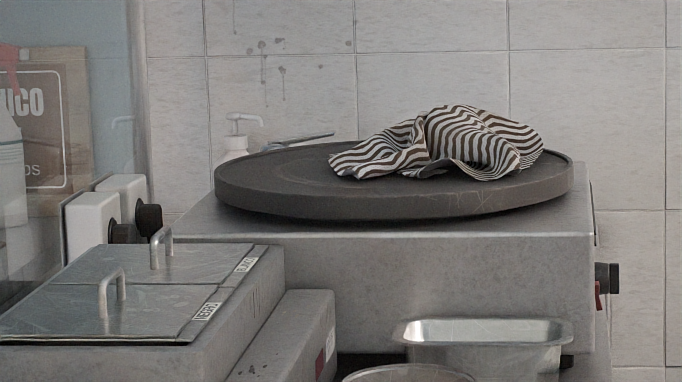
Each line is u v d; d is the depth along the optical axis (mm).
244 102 2519
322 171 1919
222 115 2527
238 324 1451
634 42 2430
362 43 2481
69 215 1802
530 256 1698
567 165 1885
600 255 2274
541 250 1695
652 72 2435
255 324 1530
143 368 1310
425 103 2485
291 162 1991
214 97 2524
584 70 2446
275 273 1637
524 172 1868
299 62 2498
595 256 2263
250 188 1798
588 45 2439
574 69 2448
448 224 1743
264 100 2515
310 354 1527
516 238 1696
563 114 2462
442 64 2472
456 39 2462
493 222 1746
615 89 2446
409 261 1714
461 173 1875
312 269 1729
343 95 2498
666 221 2470
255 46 2502
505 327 1690
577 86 2452
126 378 1313
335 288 1729
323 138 2514
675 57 2427
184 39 2514
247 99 2518
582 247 1689
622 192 2471
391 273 1719
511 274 1703
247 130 2526
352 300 1729
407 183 1821
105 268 1576
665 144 2452
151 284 1511
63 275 1552
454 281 1712
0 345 1390
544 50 2451
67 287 1503
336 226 1751
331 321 1665
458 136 1882
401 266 1716
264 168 1954
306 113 2510
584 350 1708
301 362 1475
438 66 2473
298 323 1557
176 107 2534
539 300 1704
